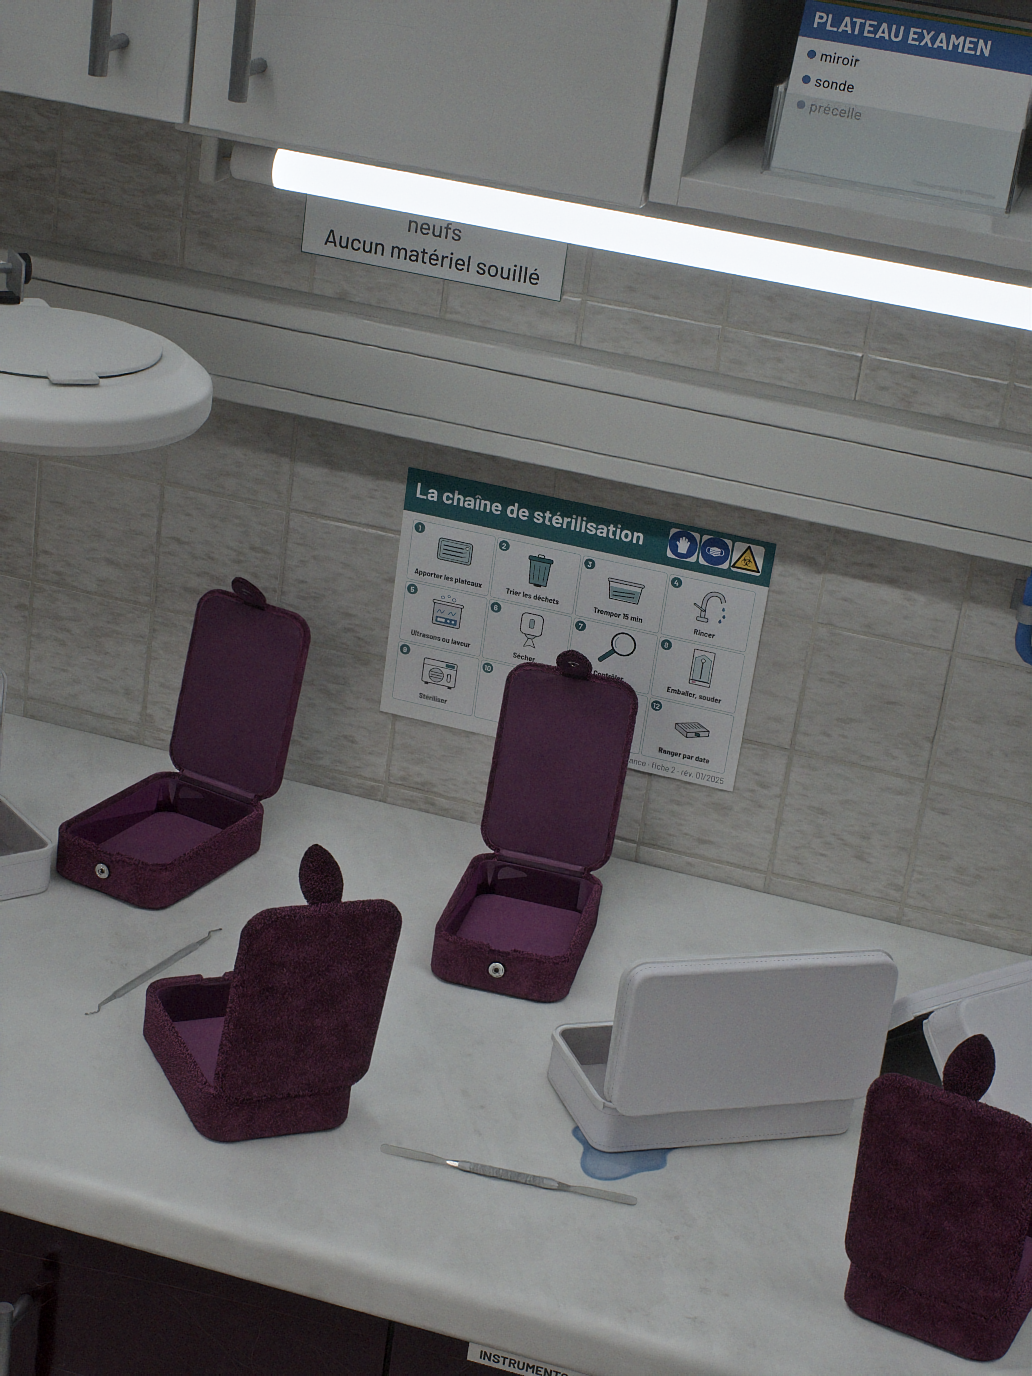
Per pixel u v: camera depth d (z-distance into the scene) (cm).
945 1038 173.5
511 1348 153.3
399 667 209.1
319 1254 155.0
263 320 196.9
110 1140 162.3
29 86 165.3
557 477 200.3
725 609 200.0
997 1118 142.7
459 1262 155.1
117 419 148.5
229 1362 163.1
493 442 195.2
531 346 193.8
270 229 199.6
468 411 195.0
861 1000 168.0
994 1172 144.4
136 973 182.2
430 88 158.3
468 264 196.1
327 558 207.8
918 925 204.9
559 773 197.0
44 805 205.0
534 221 167.0
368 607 208.3
